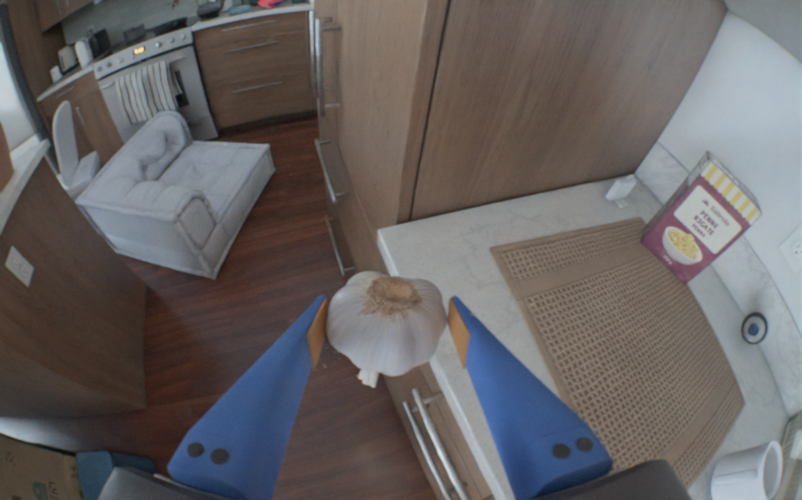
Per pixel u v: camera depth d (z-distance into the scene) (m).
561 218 0.433
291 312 1.200
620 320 0.327
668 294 0.365
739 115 0.311
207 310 1.126
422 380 0.468
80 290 0.607
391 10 0.233
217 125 1.778
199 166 1.386
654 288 0.369
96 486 0.351
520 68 0.257
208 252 1.136
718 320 0.348
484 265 0.357
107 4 0.900
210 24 1.206
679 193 0.350
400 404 0.807
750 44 0.225
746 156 0.323
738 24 0.227
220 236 1.216
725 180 0.267
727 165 0.369
